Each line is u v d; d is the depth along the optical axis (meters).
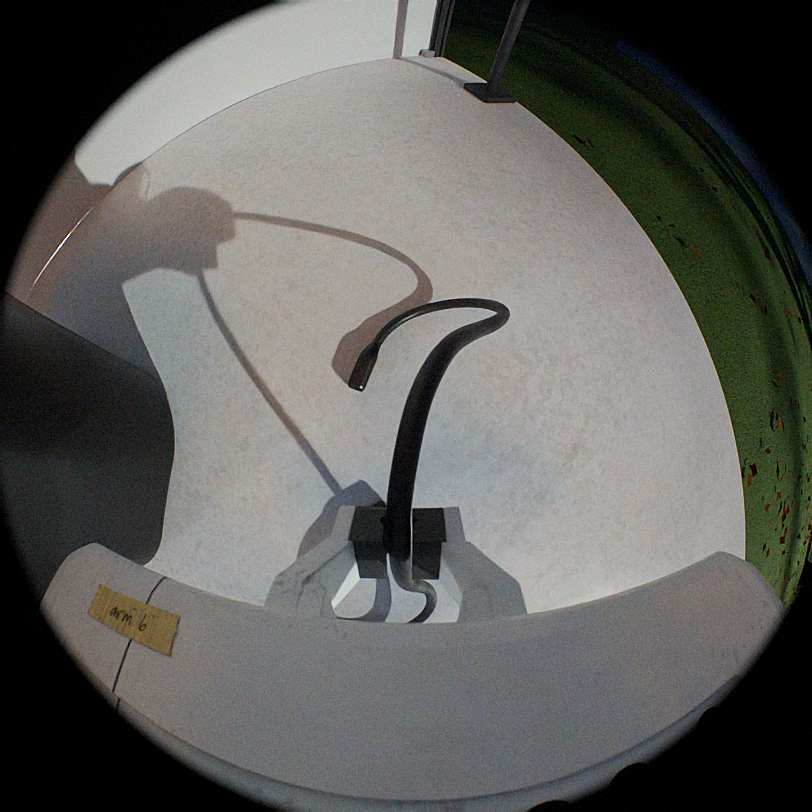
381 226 0.256
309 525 0.225
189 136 0.254
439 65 0.308
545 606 0.234
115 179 0.226
